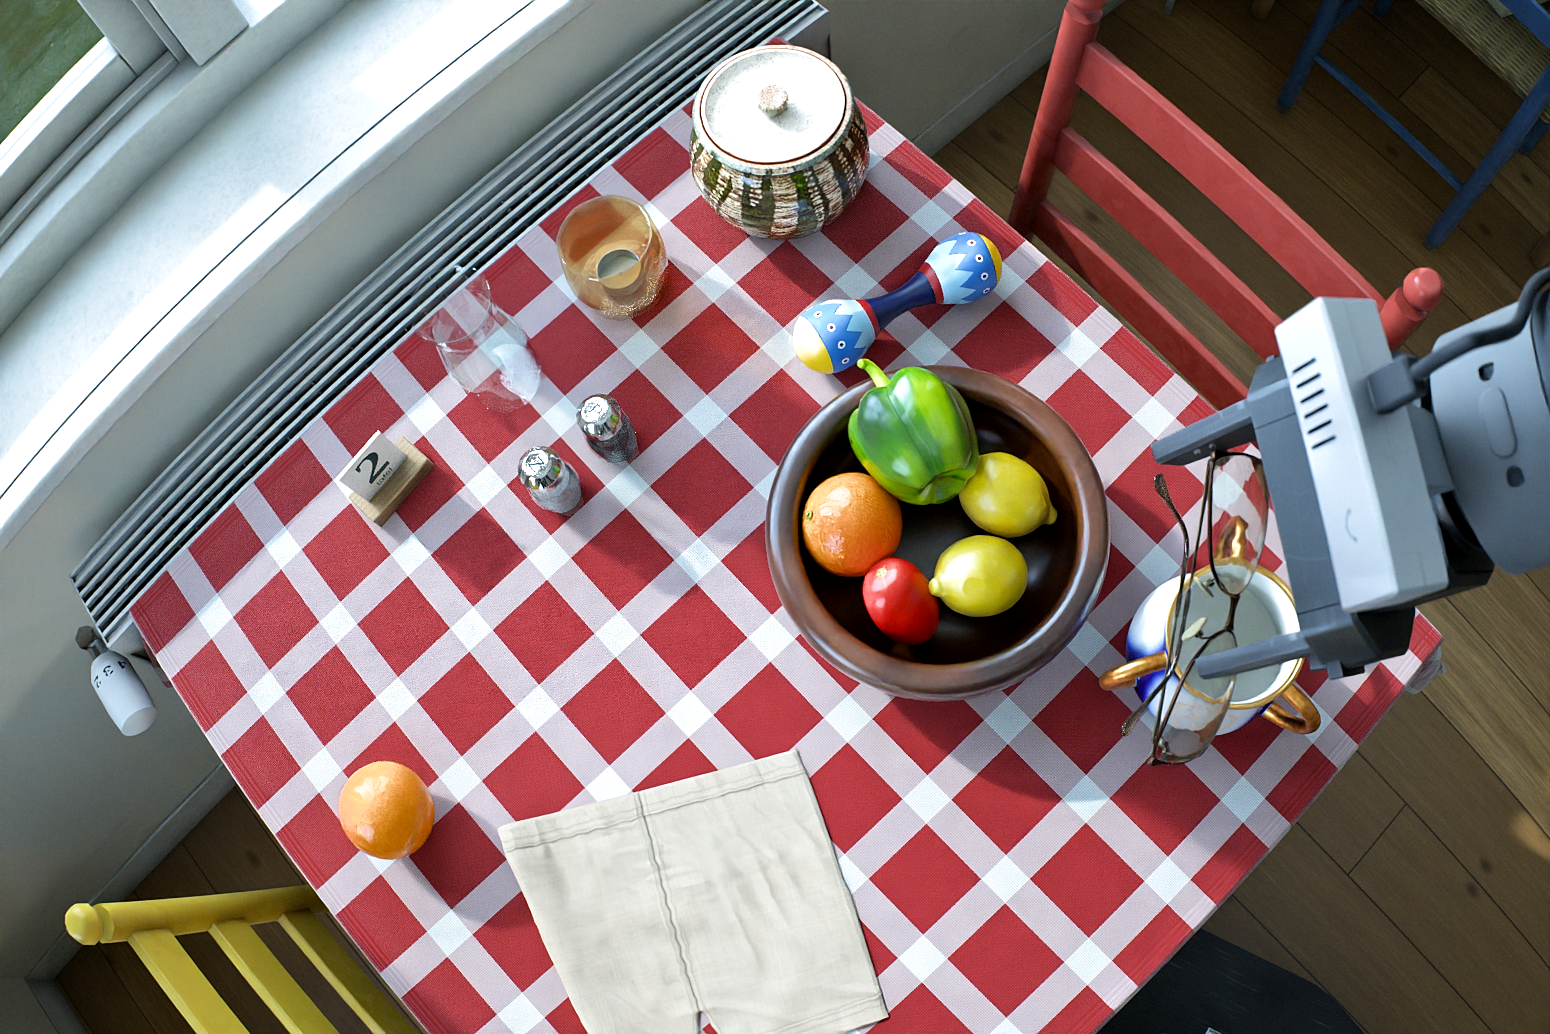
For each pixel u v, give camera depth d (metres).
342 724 0.897
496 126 1.063
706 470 0.939
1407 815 1.526
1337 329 0.317
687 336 0.972
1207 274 0.985
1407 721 1.564
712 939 0.835
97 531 1.017
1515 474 0.318
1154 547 0.899
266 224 0.917
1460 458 0.330
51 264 0.913
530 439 0.955
